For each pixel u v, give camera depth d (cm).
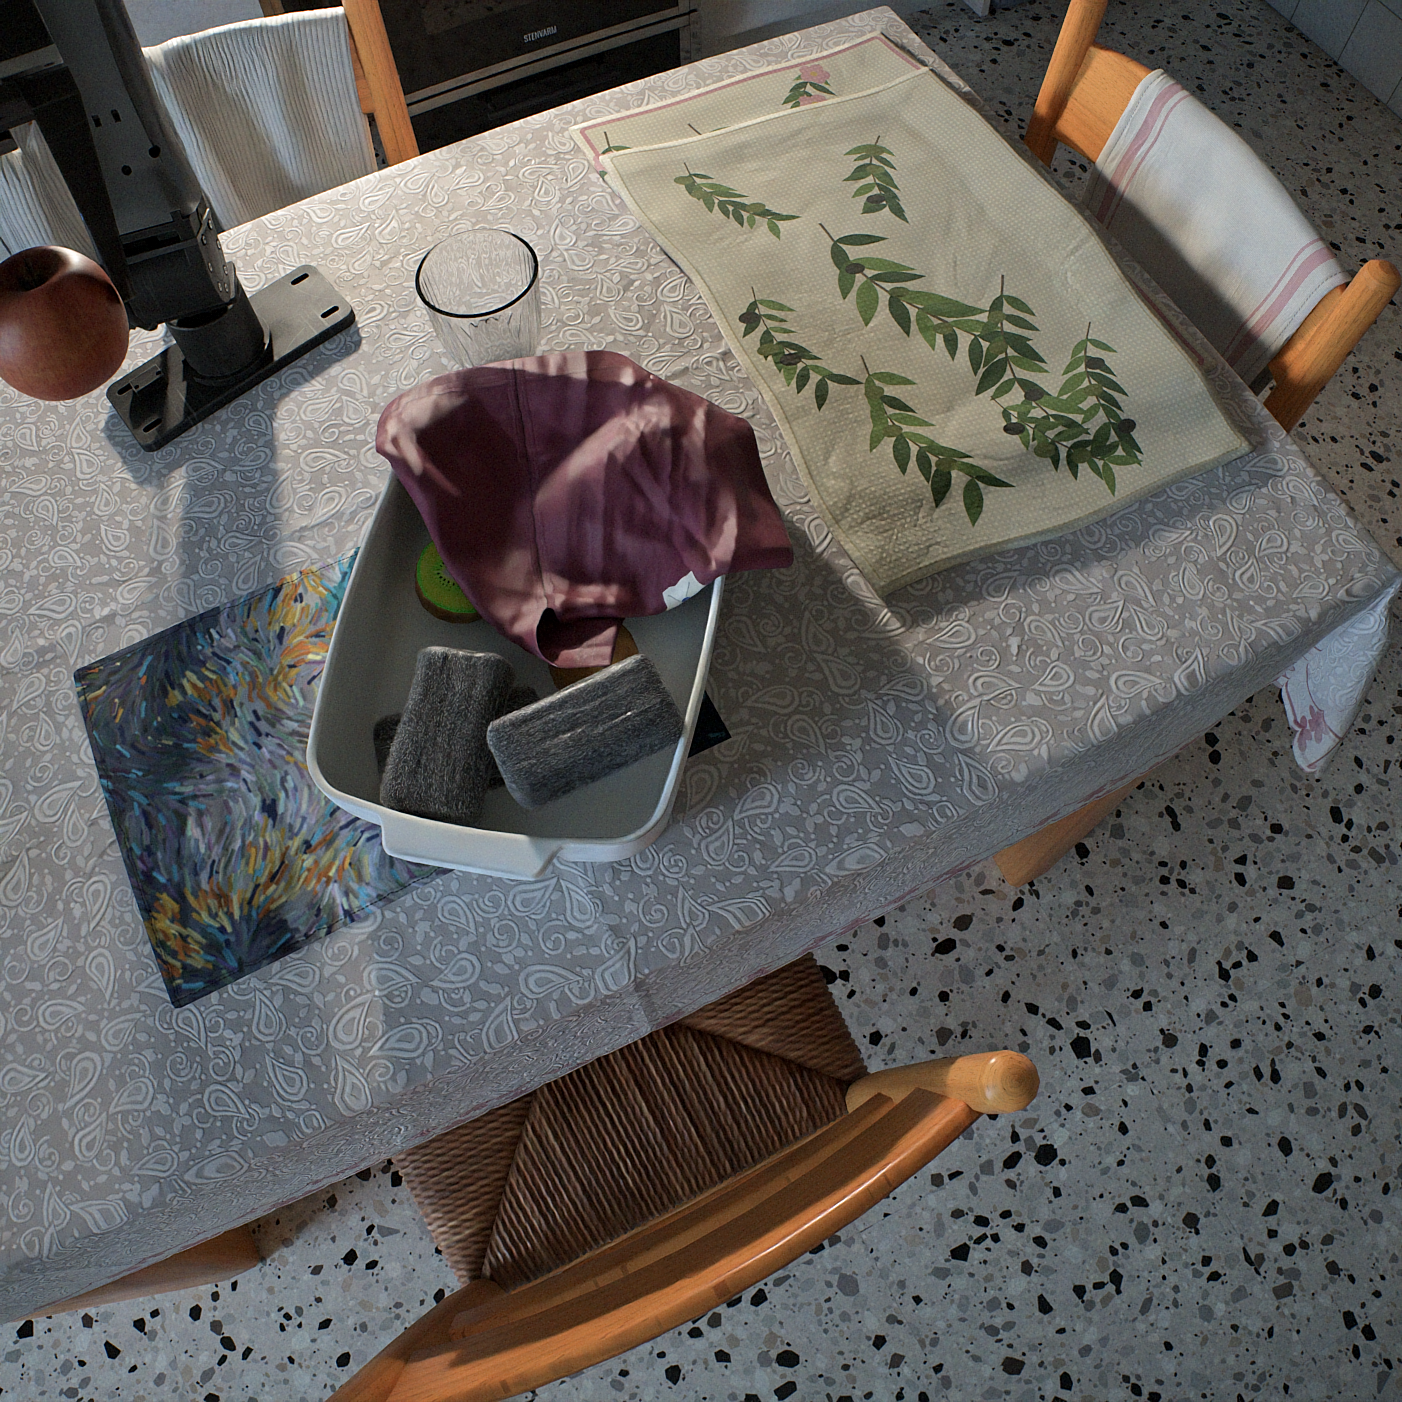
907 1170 53.8
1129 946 139.5
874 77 92.5
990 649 70.5
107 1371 119.7
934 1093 60.8
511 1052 63.0
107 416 79.3
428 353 80.8
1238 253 84.7
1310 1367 118.4
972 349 79.2
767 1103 90.0
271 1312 122.9
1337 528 73.7
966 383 78.0
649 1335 50.1
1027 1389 118.7
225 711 69.3
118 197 64.0
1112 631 70.9
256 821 66.4
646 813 65.3
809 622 71.4
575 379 71.3
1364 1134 128.9
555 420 71.3
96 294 44.0
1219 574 72.5
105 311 44.4
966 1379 119.4
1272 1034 134.4
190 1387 119.2
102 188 40.5
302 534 74.6
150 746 68.4
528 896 64.5
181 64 89.2
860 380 78.0
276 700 69.6
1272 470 75.8
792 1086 90.5
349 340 81.5
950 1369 119.9
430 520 67.9
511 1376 49.8
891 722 68.6
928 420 76.6
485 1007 61.8
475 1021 61.5
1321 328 78.6
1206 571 72.6
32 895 64.6
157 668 70.6
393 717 65.7
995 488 74.3
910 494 73.9
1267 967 137.9
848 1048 92.7
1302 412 84.8
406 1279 124.6
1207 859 143.9
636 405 70.4
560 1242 86.3
